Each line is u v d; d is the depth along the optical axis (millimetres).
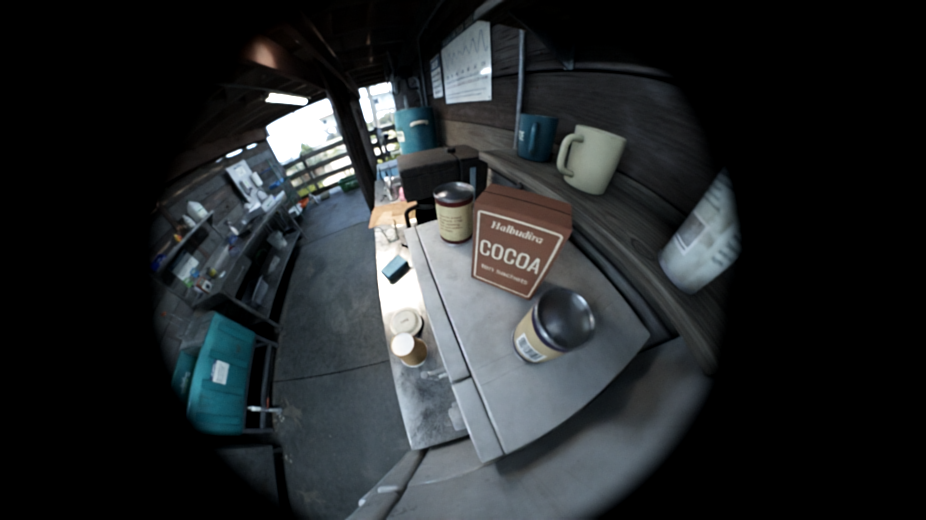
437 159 478
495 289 276
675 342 131
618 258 142
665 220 157
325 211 3140
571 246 320
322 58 517
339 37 646
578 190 213
